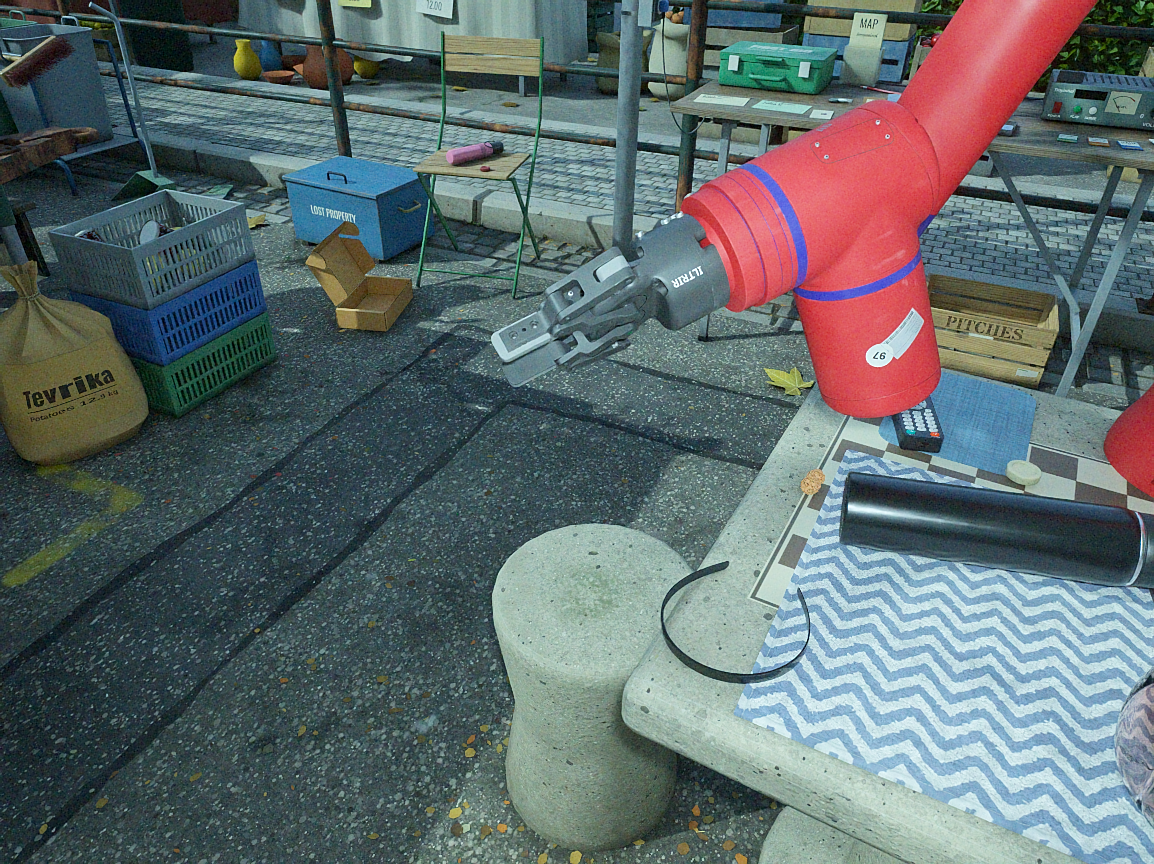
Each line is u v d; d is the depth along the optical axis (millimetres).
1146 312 2714
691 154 3148
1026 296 2680
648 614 1139
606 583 1187
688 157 3152
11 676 1573
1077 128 2179
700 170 4014
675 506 2030
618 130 2876
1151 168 1935
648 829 1326
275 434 2268
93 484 2071
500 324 2850
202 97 5186
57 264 3233
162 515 1975
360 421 2328
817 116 2238
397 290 3017
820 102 2398
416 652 1635
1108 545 706
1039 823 572
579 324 565
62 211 3741
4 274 1943
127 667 1595
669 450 2230
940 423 1002
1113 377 2602
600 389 2494
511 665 1148
